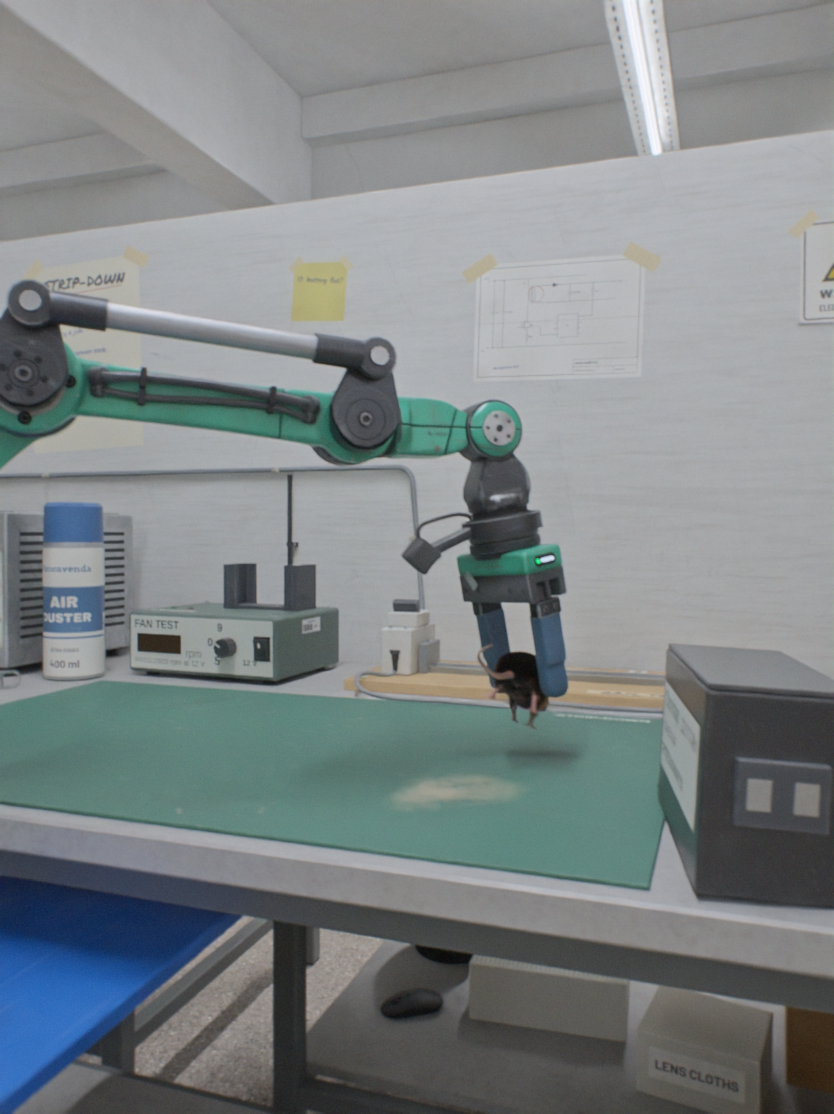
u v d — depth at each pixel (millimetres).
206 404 552
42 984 505
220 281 1203
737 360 986
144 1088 1272
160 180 4712
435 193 1099
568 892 416
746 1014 1342
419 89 4097
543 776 602
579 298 1042
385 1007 1513
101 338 1269
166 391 544
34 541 1045
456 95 4039
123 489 1262
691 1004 1370
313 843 475
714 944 393
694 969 429
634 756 656
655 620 1021
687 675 460
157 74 3219
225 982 2004
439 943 472
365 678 946
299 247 1163
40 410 515
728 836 402
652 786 579
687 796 436
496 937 462
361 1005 1534
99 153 4695
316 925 496
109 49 2970
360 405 562
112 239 1260
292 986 1331
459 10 3581
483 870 442
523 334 1065
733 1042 1268
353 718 786
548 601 610
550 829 494
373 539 1136
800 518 968
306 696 891
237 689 946
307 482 1165
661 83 2793
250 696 890
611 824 503
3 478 1334
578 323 1043
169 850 488
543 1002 1458
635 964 438
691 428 1004
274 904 505
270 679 962
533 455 1065
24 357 500
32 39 2715
